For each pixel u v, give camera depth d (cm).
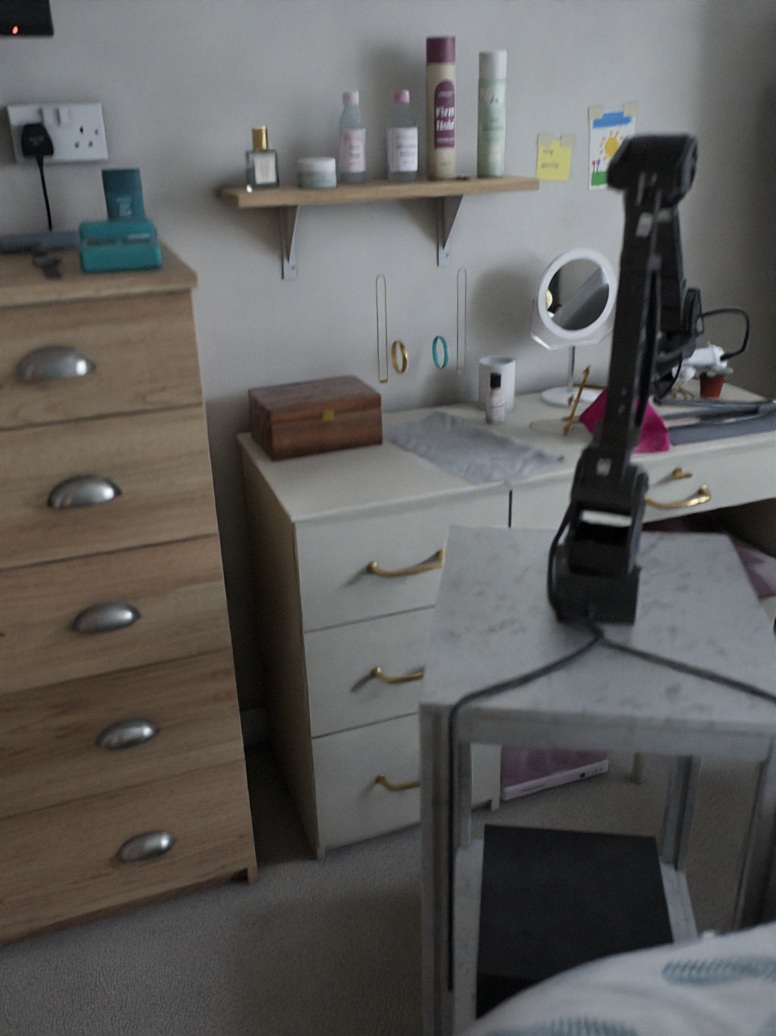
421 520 155.9
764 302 217.5
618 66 182.6
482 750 181.8
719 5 184.8
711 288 210.8
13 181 154.2
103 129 153.2
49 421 127.4
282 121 165.0
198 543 142.3
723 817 189.1
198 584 145.1
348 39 163.5
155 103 156.9
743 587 121.2
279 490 156.0
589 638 110.8
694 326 148.5
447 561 130.1
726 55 189.6
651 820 188.9
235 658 205.6
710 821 188.2
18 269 131.4
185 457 136.2
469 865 159.2
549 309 186.8
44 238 146.4
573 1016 80.3
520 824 188.7
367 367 189.2
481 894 140.5
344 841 184.0
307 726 167.1
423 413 192.1
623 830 186.5
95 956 161.9
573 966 128.5
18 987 156.6
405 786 172.7
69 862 157.2
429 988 118.9
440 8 166.8
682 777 150.2
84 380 126.9
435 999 120.6
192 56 156.1
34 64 148.7
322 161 156.9
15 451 127.4
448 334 192.6
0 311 119.8
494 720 100.0
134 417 131.2
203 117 160.3
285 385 177.8
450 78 162.9
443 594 121.5
